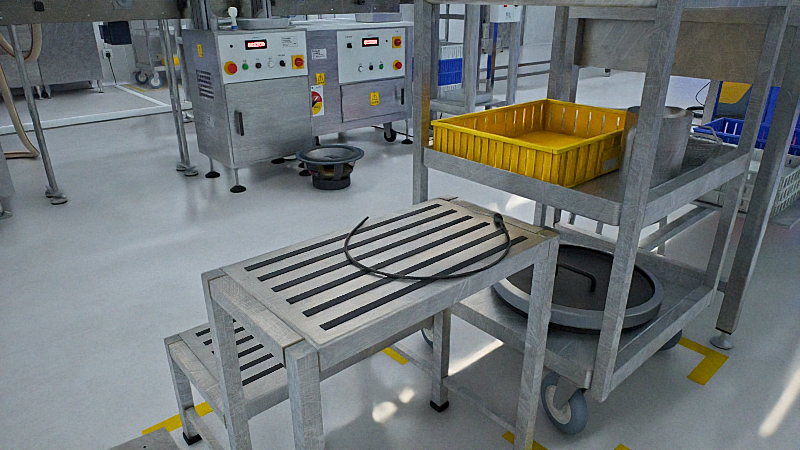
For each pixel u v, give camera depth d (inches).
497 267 28.38
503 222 33.49
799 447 40.85
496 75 232.24
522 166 37.56
